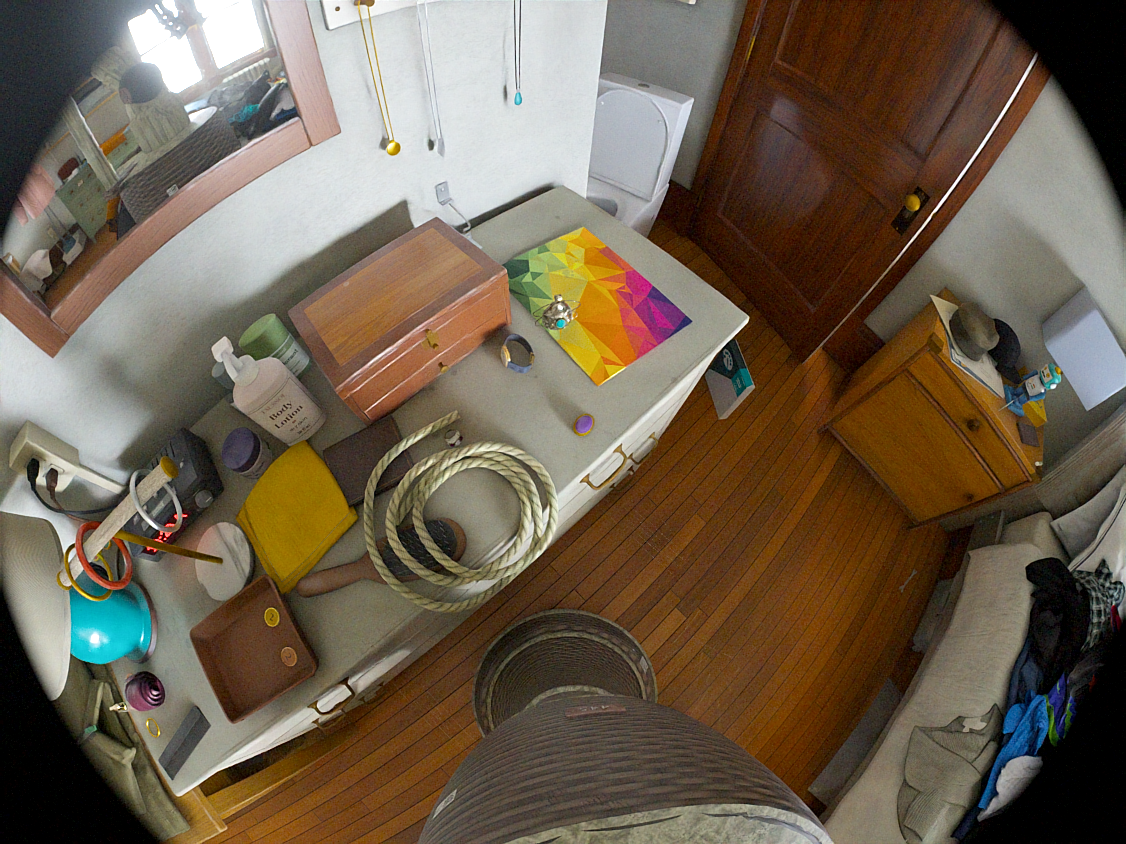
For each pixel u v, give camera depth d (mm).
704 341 602
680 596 1220
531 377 555
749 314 1774
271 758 607
